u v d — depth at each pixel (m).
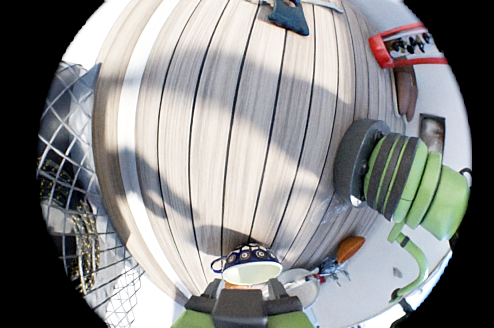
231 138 0.154
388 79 0.156
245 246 0.184
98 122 0.063
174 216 0.173
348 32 0.114
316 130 0.167
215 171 0.163
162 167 0.149
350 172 0.150
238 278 0.179
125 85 0.094
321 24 0.110
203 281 0.257
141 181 0.148
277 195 0.188
